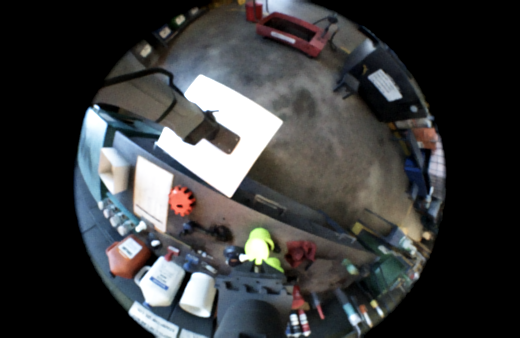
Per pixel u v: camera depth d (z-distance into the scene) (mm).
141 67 58
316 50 786
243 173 371
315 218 1201
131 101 70
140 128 1004
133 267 293
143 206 394
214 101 322
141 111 93
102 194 370
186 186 386
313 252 411
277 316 64
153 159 361
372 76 638
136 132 537
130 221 377
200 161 360
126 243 351
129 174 367
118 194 384
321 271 468
